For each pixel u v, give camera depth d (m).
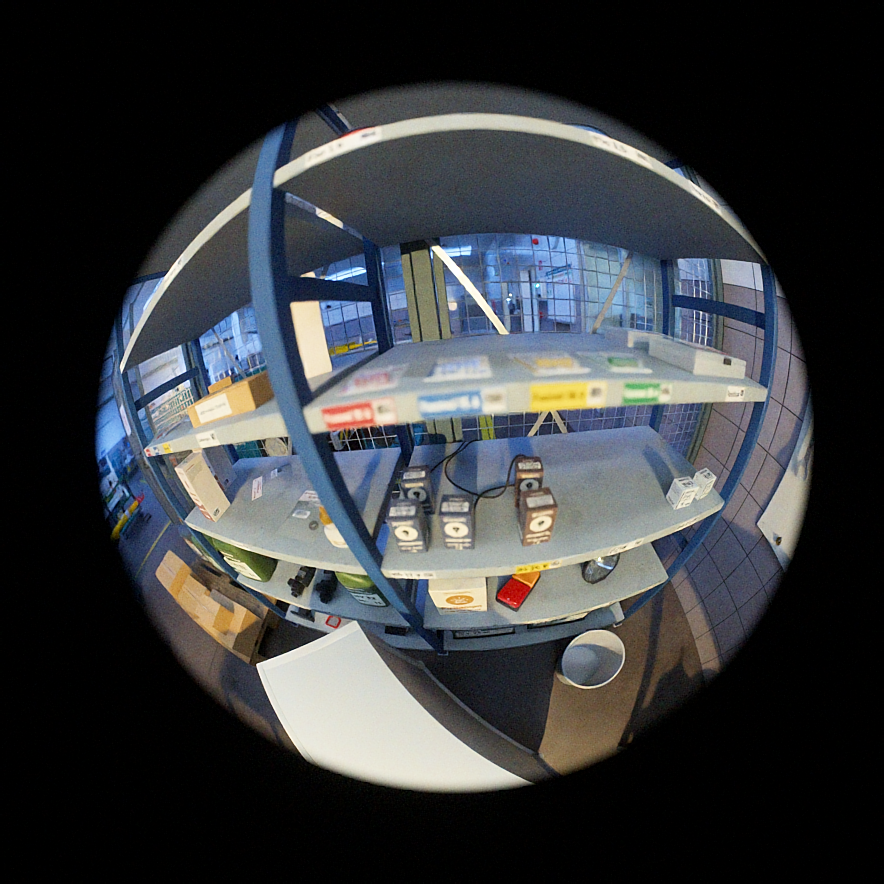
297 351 0.231
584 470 0.574
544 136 0.087
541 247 2.377
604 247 3.242
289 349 0.216
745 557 0.356
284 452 2.278
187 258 0.114
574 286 1.900
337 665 0.312
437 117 0.076
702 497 0.378
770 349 0.144
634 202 0.174
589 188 0.182
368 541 0.376
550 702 0.522
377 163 0.136
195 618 0.556
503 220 0.378
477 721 0.462
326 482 0.289
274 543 0.439
